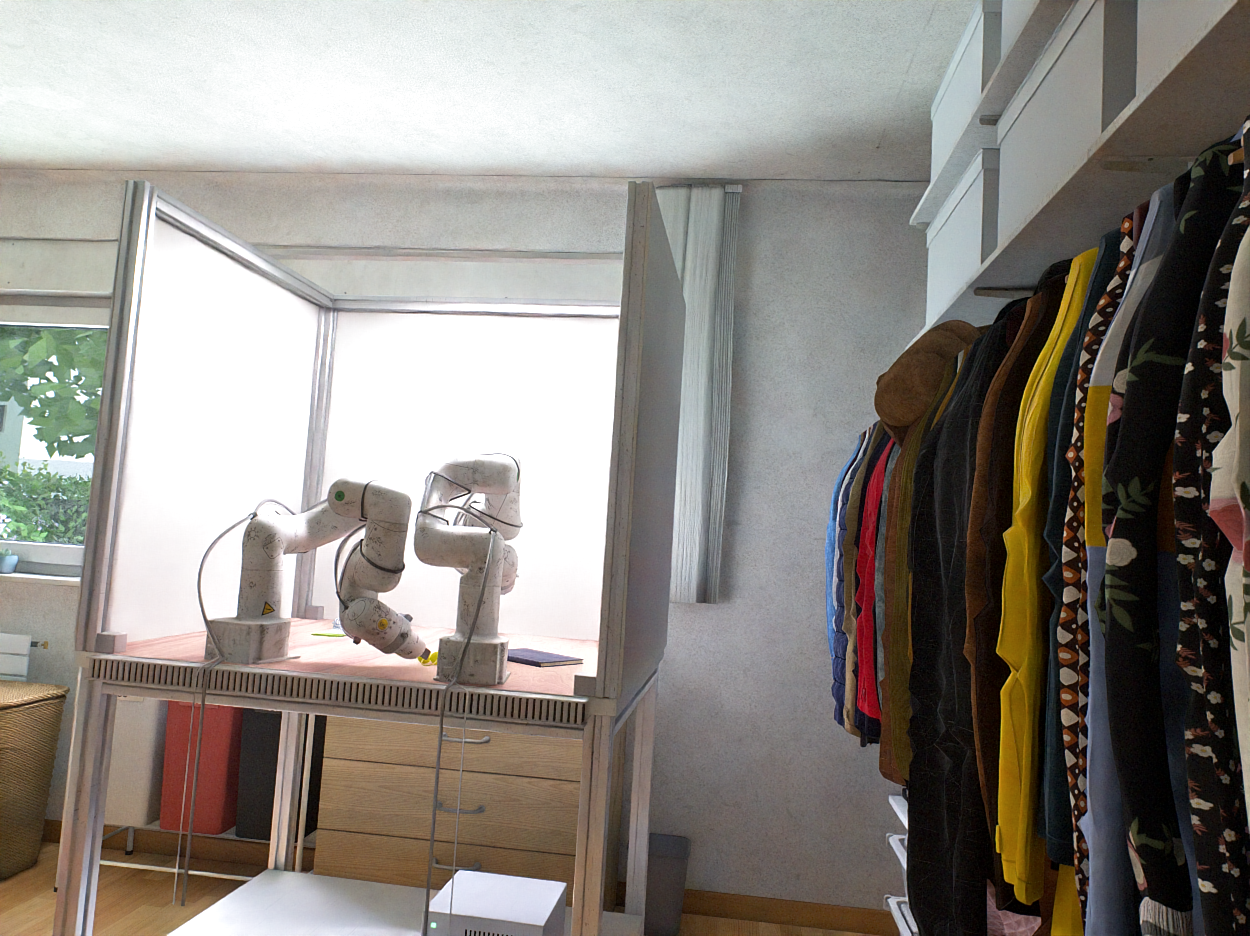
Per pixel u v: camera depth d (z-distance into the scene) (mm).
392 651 1712
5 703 2756
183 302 1976
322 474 2567
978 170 1868
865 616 1739
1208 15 966
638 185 1638
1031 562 854
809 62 2258
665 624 2323
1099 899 676
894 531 1516
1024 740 836
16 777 2821
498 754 2569
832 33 2125
